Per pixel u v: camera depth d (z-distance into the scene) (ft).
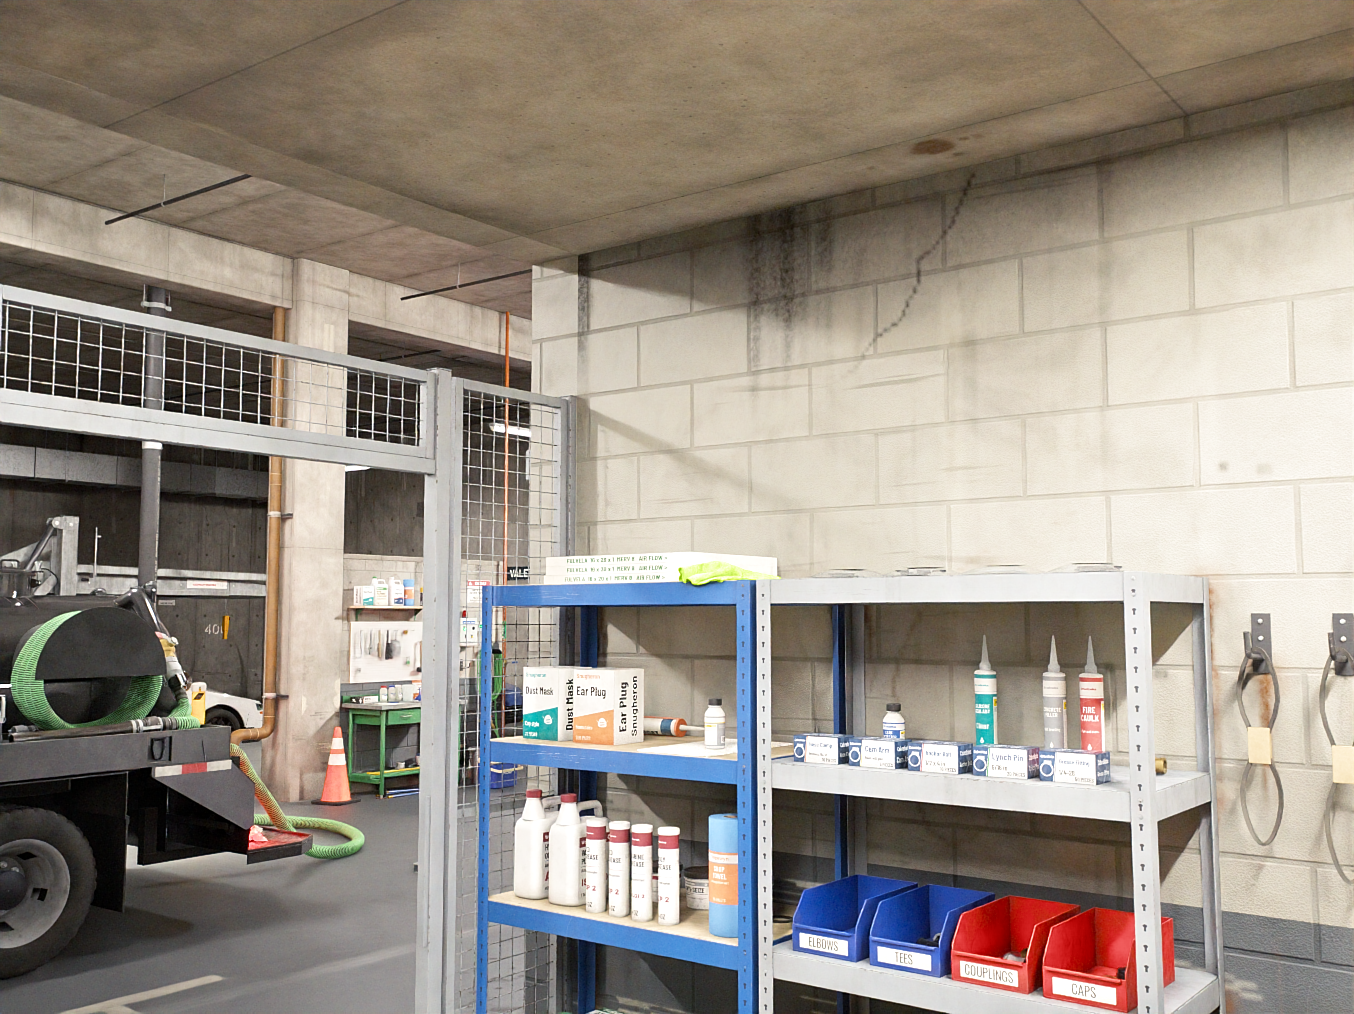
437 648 11.850
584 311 13.561
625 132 10.246
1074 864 10.090
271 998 19.732
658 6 8.157
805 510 11.769
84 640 22.851
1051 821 10.220
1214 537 9.623
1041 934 9.056
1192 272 9.846
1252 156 9.646
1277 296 9.474
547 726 11.862
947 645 10.845
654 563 11.018
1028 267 10.635
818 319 11.820
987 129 10.197
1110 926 9.490
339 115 9.922
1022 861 10.341
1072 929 9.212
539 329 13.942
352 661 43.024
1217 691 9.539
